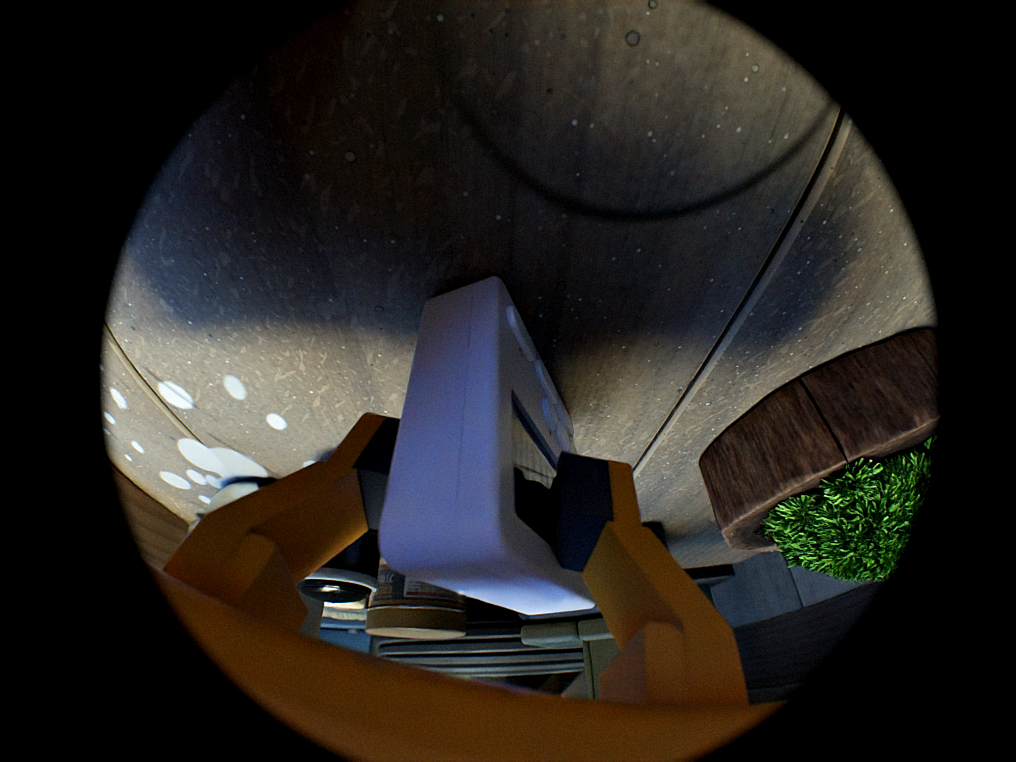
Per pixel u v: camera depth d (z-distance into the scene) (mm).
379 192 73
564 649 361
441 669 363
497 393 63
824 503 114
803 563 137
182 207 70
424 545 50
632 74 58
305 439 143
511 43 54
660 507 216
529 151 68
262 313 94
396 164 69
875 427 98
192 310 91
